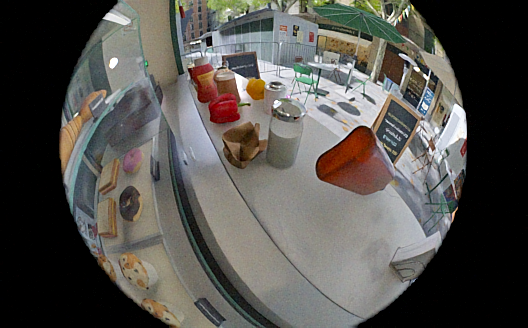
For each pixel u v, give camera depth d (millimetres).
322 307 54
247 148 230
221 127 349
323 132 339
